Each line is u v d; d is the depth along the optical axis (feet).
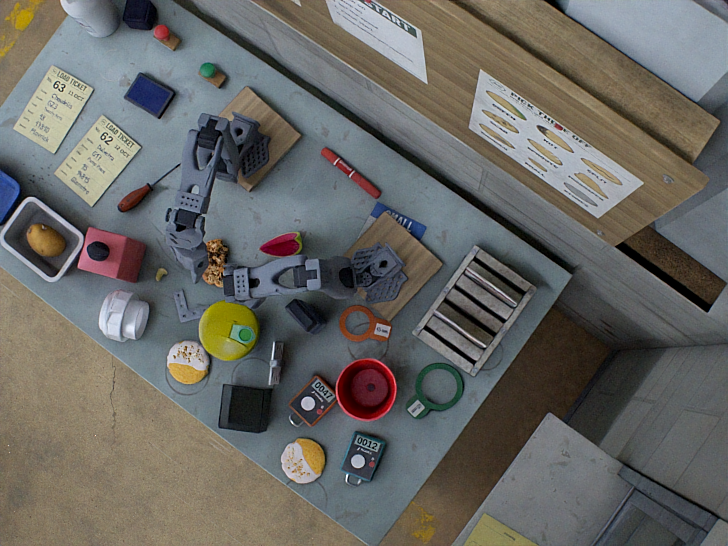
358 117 6.516
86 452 9.150
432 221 6.264
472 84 3.825
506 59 3.271
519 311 6.002
